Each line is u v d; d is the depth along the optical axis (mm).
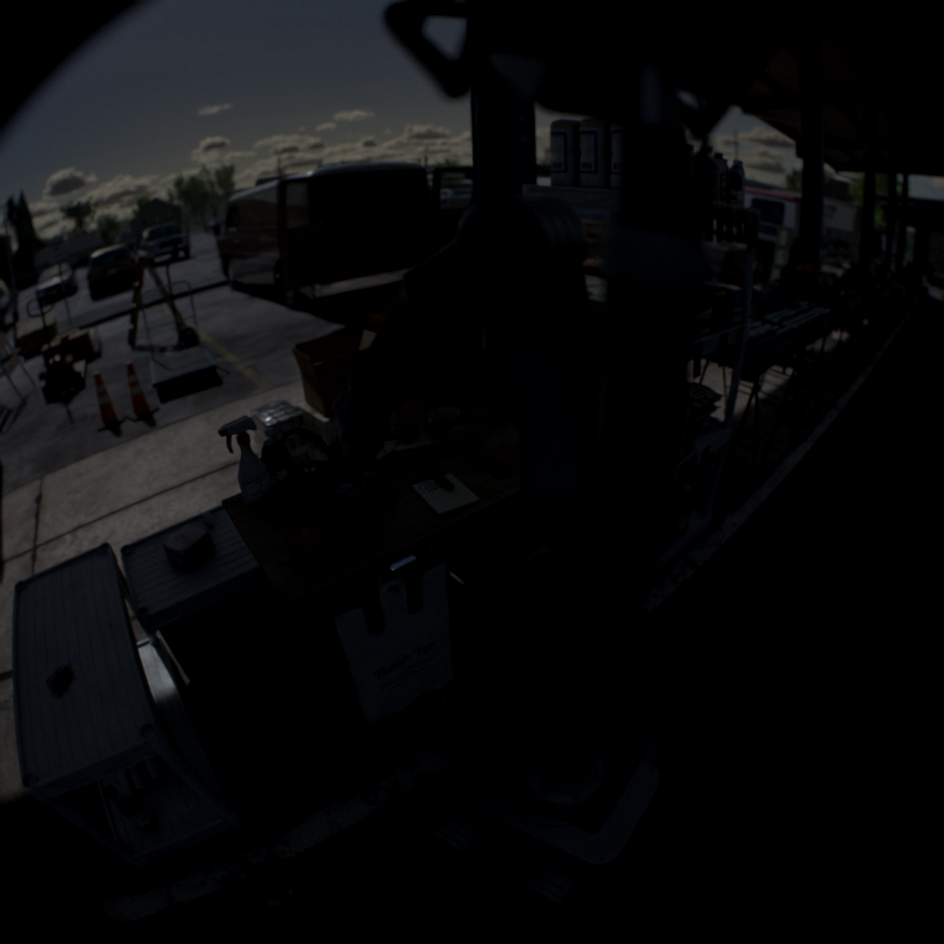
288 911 901
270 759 1300
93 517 2440
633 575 322
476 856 1081
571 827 769
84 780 728
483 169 2019
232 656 1537
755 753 1250
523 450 518
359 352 2494
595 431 295
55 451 3226
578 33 165
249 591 1496
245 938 804
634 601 337
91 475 2862
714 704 1440
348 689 1582
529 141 1881
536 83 209
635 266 223
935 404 3599
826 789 1070
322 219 5088
